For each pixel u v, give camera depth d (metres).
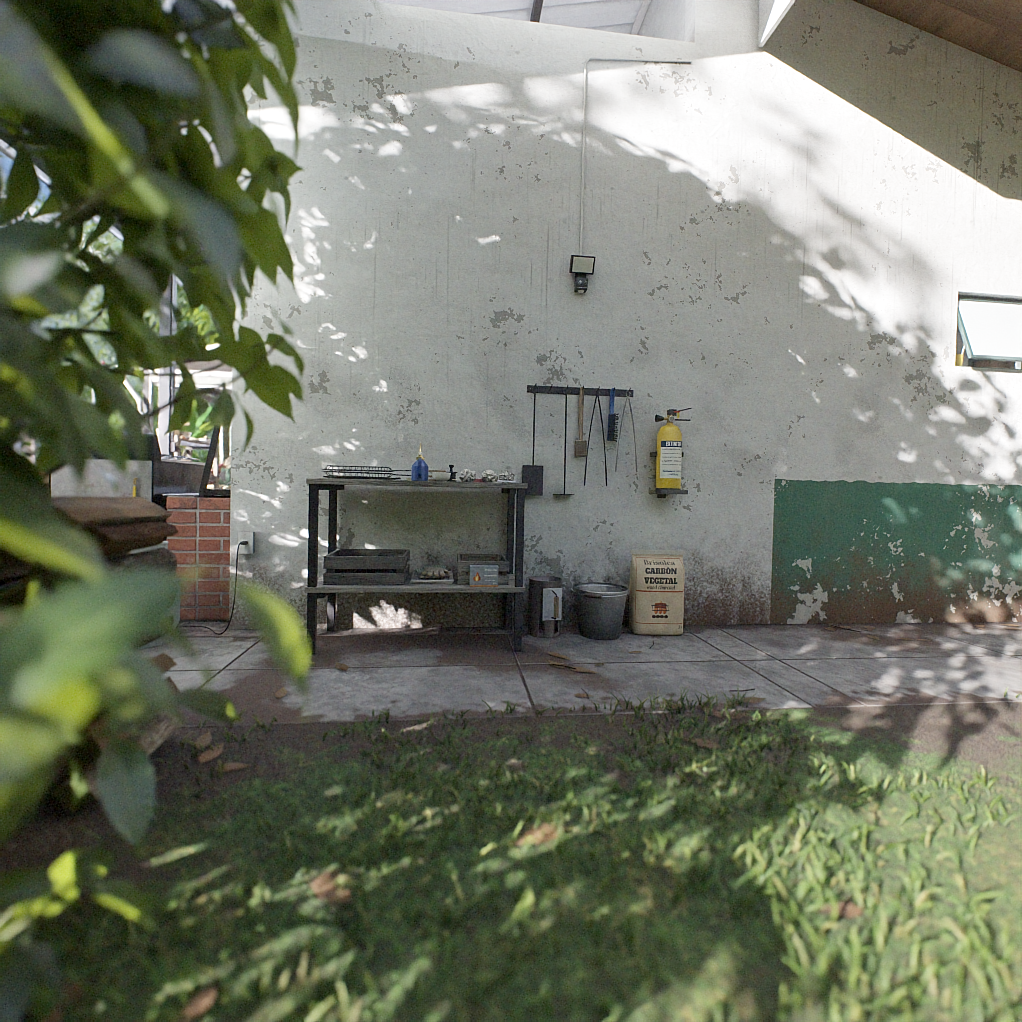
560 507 2.796
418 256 2.679
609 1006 0.739
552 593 2.541
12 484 0.661
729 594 2.921
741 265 2.886
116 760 0.791
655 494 2.857
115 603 0.371
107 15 0.689
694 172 2.842
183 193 0.465
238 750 1.427
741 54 2.858
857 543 3.006
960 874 1.014
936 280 3.028
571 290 2.777
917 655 2.424
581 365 2.792
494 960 0.796
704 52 2.833
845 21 2.925
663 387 2.849
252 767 1.343
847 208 2.952
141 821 0.764
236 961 0.796
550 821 1.150
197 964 0.790
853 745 1.532
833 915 0.886
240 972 0.778
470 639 2.526
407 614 2.714
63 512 1.104
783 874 0.997
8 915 0.661
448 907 0.908
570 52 2.748
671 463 2.708
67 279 0.726
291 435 2.626
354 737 1.515
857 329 2.976
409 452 2.696
